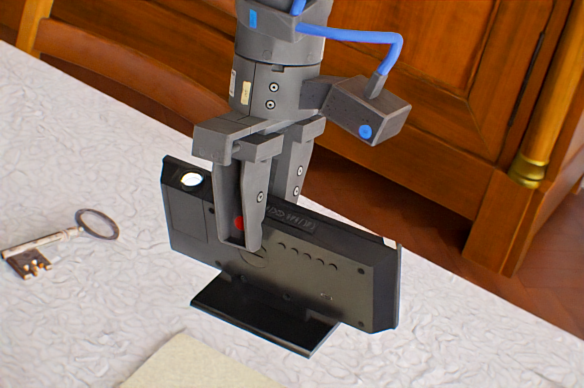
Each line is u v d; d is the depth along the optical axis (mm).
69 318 935
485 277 2492
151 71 1312
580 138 2565
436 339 1026
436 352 1010
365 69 2494
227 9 1261
